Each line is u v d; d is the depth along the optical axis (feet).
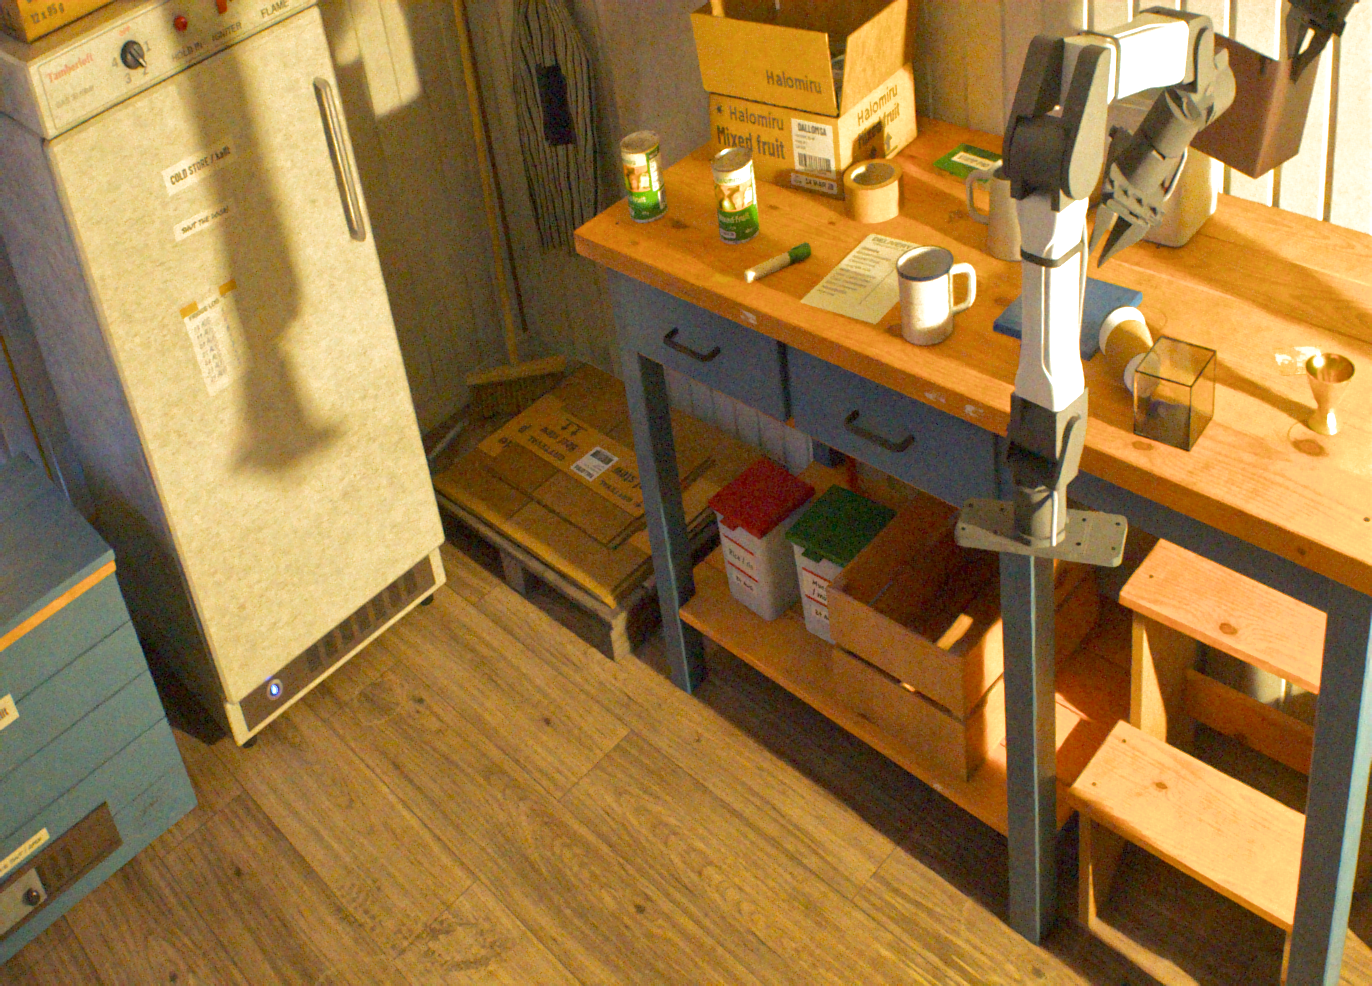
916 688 7.725
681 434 11.211
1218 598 7.052
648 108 10.207
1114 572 8.752
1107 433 5.825
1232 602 7.013
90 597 8.719
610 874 8.530
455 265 12.567
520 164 12.300
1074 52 4.769
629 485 10.725
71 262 8.284
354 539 9.876
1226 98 5.385
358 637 10.293
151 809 9.387
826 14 8.443
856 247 7.420
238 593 9.311
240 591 9.318
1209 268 6.631
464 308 12.751
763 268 7.341
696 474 10.713
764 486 8.955
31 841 8.795
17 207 8.865
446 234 12.418
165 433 8.668
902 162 8.082
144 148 8.146
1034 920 7.539
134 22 7.915
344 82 11.353
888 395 6.754
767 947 7.931
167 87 8.157
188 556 8.982
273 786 9.654
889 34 7.738
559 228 11.883
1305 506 5.264
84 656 8.781
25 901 8.825
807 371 7.159
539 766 9.325
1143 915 7.635
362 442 9.729
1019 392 5.192
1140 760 7.381
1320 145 6.653
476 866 8.776
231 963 8.548
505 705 9.833
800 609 9.041
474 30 12.042
